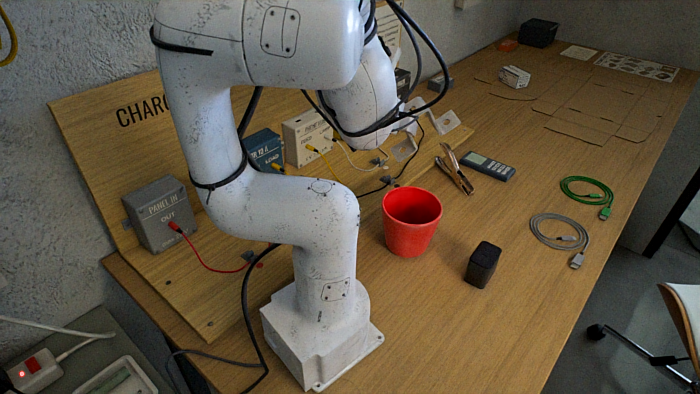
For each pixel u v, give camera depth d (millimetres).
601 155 1028
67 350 710
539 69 1454
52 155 618
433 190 909
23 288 667
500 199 887
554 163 998
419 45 1275
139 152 678
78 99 576
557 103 1246
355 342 559
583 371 1480
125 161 667
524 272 728
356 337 554
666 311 1685
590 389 1429
